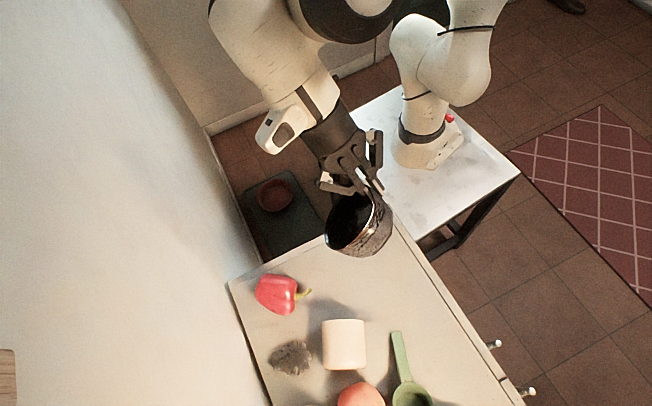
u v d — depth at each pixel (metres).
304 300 0.698
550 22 2.084
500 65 1.979
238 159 1.890
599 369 1.280
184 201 0.765
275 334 0.675
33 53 0.407
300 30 0.401
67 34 0.549
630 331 1.323
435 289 0.679
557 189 1.603
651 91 1.789
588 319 1.357
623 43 1.950
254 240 1.666
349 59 1.992
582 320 1.357
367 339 0.653
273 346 0.666
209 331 0.532
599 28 2.020
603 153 1.658
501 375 0.604
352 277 0.708
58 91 0.423
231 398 0.490
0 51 0.341
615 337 1.319
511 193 1.626
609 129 1.711
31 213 0.274
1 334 0.201
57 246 0.285
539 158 1.684
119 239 0.394
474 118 1.837
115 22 0.973
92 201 0.376
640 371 1.263
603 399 1.238
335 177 1.344
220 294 0.689
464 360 0.619
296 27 0.393
